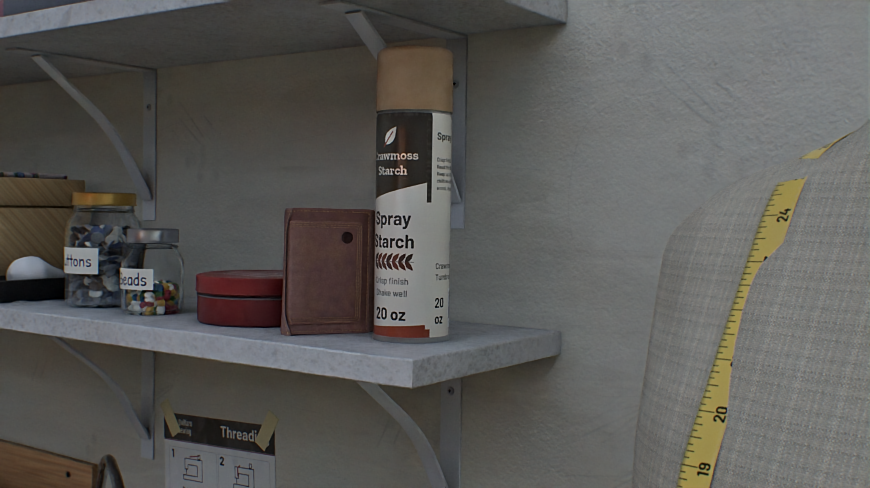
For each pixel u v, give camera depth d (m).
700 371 0.452
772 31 0.780
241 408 1.136
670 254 0.524
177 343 0.853
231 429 1.145
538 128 0.904
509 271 0.924
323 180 1.058
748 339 0.438
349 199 1.038
